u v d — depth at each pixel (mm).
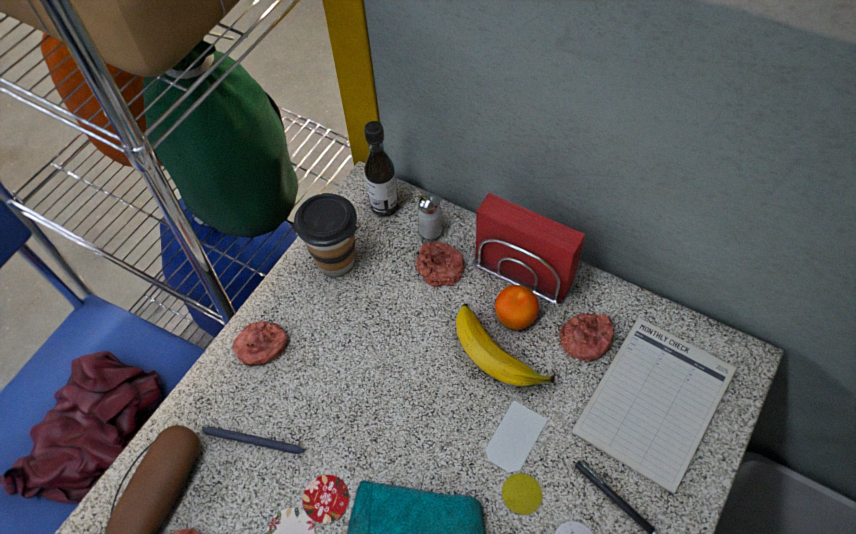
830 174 834
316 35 2552
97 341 1459
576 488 988
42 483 1270
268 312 1149
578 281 1149
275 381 1089
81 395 1348
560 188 1089
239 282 1563
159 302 1902
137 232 2161
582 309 1123
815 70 753
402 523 950
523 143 1058
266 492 1007
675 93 858
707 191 944
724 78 811
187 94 956
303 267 1189
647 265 1118
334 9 1053
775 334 1084
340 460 1023
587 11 838
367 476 1010
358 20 1043
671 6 781
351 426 1047
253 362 1092
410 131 1181
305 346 1116
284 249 1602
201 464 1032
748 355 1072
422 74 1064
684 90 849
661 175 965
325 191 2204
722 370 1058
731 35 770
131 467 1008
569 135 997
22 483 1280
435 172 1229
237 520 990
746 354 1073
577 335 1087
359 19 1040
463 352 1096
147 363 1428
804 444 1257
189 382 1096
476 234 1119
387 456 1022
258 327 1122
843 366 1061
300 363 1101
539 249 1059
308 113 2370
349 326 1129
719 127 862
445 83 1052
